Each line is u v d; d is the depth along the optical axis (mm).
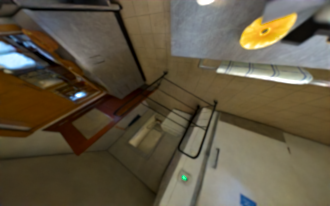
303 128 1175
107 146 2917
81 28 803
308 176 1010
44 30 654
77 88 6006
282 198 870
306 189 939
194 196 959
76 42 819
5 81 892
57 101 1300
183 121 2378
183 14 208
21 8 571
